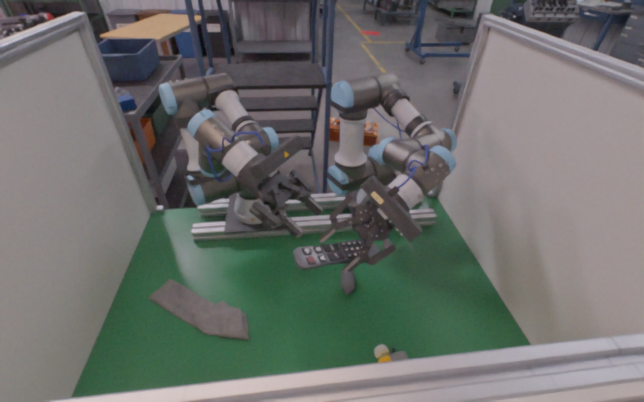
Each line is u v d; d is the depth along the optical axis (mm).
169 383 687
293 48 5020
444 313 833
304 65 1711
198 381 691
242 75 1564
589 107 595
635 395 136
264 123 2269
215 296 855
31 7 4720
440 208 1161
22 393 545
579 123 616
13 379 529
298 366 721
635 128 519
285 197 632
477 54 907
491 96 869
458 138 1043
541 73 699
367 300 857
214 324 787
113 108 876
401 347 760
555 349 150
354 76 4601
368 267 944
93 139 789
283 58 5204
